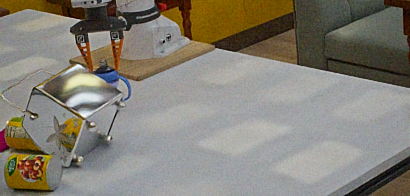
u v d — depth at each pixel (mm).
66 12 4761
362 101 2627
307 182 2228
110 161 2434
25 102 2864
